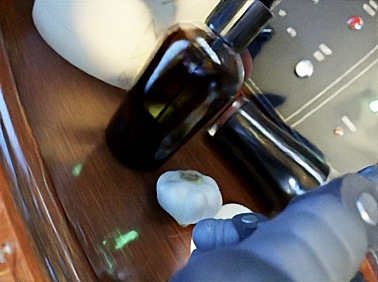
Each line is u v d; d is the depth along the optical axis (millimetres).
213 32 109
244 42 110
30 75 159
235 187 232
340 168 299
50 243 90
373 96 260
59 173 129
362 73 264
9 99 115
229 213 164
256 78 359
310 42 298
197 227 84
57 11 172
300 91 319
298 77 316
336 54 280
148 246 135
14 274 552
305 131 324
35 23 194
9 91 118
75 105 169
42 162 108
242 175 256
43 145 133
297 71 311
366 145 274
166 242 145
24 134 110
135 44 184
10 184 114
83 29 174
